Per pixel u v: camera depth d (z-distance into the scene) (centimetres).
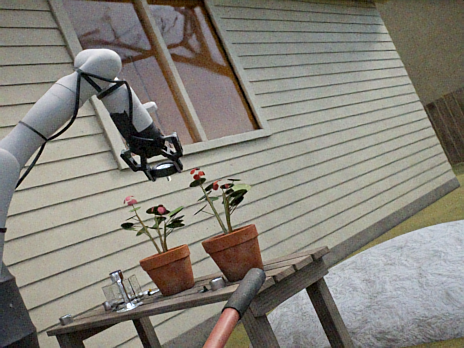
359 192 496.6
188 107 375.1
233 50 433.7
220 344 82.6
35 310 258.7
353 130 528.3
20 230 266.5
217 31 431.6
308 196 440.9
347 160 500.9
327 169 472.6
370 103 573.1
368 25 639.0
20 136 113.7
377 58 622.8
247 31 462.3
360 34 615.2
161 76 528.4
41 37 314.5
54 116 113.1
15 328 198.5
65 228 283.9
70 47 323.1
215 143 381.4
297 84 486.7
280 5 514.1
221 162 383.6
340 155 494.7
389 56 648.6
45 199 281.3
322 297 136.9
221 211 365.8
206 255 343.2
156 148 130.2
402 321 211.8
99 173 310.3
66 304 270.0
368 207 497.6
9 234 262.1
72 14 461.7
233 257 129.4
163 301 140.3
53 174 289.4
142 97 545.5
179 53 510.0
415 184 579.2
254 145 414.9
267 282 118.8
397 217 526.7
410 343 207.4
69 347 161.0
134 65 544.4
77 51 325.5
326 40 552.8
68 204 289.9
